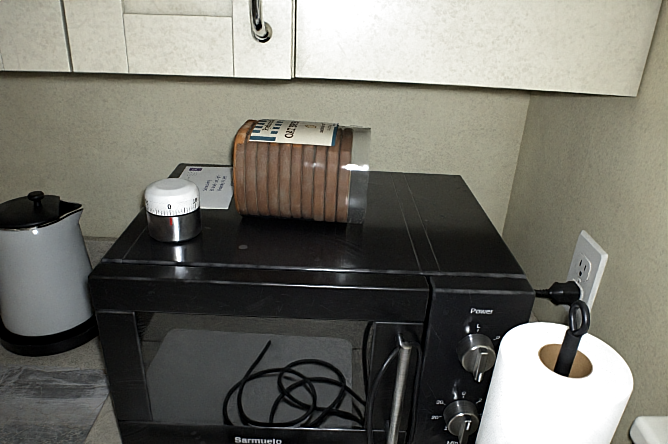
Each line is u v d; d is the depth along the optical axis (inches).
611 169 23.22
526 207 33.11
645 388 19.96
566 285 25.51
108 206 36.34
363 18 19.83
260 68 19.77
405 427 24.03
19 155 34.60
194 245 22.87
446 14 19.77
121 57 19.53
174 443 24.47
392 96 33.05
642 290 20.53
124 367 22.36
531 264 31.94
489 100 33.17
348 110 33.44
